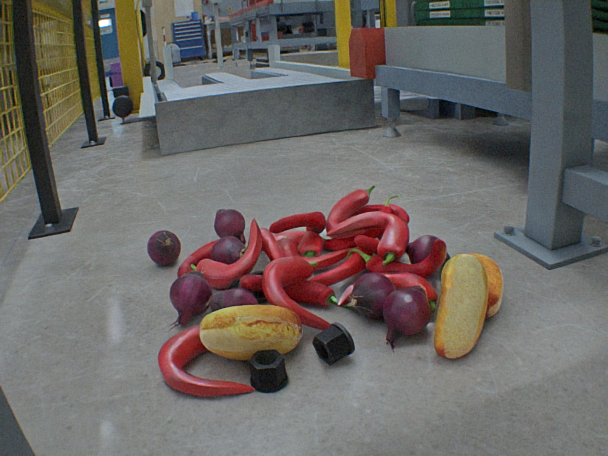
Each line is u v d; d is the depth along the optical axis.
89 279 0.868
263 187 1.311
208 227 1.069
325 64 4.672
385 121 2.088
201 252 0.885
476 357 0.591
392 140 1.736
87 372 0.608
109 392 0.570
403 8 1.924
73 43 1.969
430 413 0.509
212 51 11.030
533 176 0.831
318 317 0.661
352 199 0.931
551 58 0.720
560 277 0.752
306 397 0.552
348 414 0.521
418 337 0.644
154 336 0.686
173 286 0.707
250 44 5.927
